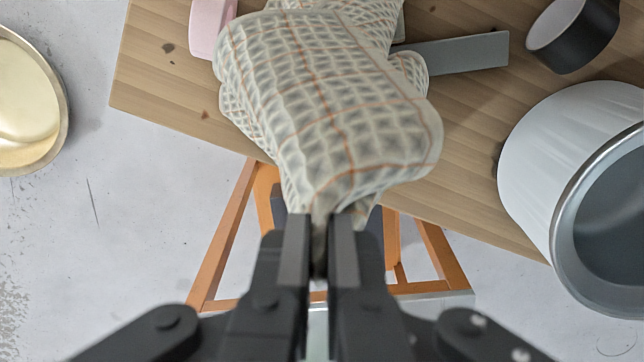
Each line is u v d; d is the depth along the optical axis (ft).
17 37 3.604
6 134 4.328
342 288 0.314
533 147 1.344
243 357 0.247
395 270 4.346
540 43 1.358
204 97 1.450
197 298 2.163
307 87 0.529
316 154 0.429
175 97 1.449
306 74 0.557
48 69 3.712
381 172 0.422
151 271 5.004
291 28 0.674
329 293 0.330
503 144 1.527
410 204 1.617
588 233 1.534
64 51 4.024
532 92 1.454
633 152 1.449
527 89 1.450
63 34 3.964
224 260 2.569
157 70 1.413
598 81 1.411
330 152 0.424
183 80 1.427
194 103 1.457
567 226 1.188
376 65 0.577
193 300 2.152
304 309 0.322
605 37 1.182
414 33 1.375
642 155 1.453
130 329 0.266
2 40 3.964
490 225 1.657
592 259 1.393
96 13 3.894
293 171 0.438
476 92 1.452
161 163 4.473
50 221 4.731
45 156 4.034
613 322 5.375
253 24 0.694
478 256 4.968
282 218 3.819
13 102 4.203
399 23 1.355
